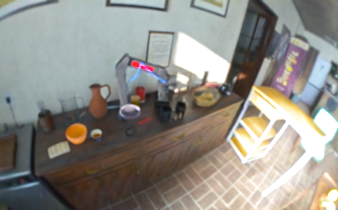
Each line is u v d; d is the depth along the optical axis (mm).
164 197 1371
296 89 4621
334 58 3259
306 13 2225
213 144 1786
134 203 1263
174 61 1318
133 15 874
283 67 3465
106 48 902
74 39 741
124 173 979
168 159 1255
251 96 1744
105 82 1039
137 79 1197
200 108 1252
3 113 603
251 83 2933
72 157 661
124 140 835
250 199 1414
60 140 725
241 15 1473
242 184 1589
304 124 1139
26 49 569
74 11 645
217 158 1907
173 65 1339
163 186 1476
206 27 1295
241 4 1366
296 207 1241
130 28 918
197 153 1615
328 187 694
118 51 966
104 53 913
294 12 2479
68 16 640
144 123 987
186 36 1230
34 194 598
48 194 678
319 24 2263
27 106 732
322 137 995
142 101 1171
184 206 1314
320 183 762
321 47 3684
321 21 1957
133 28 930
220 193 1474
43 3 484
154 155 1073
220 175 1682
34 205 630
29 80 672
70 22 669
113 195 1080
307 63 3988
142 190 1397
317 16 1876
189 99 1347
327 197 611
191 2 1035
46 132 739
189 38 1261
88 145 750
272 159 1980
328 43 3290
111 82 1069
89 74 929
